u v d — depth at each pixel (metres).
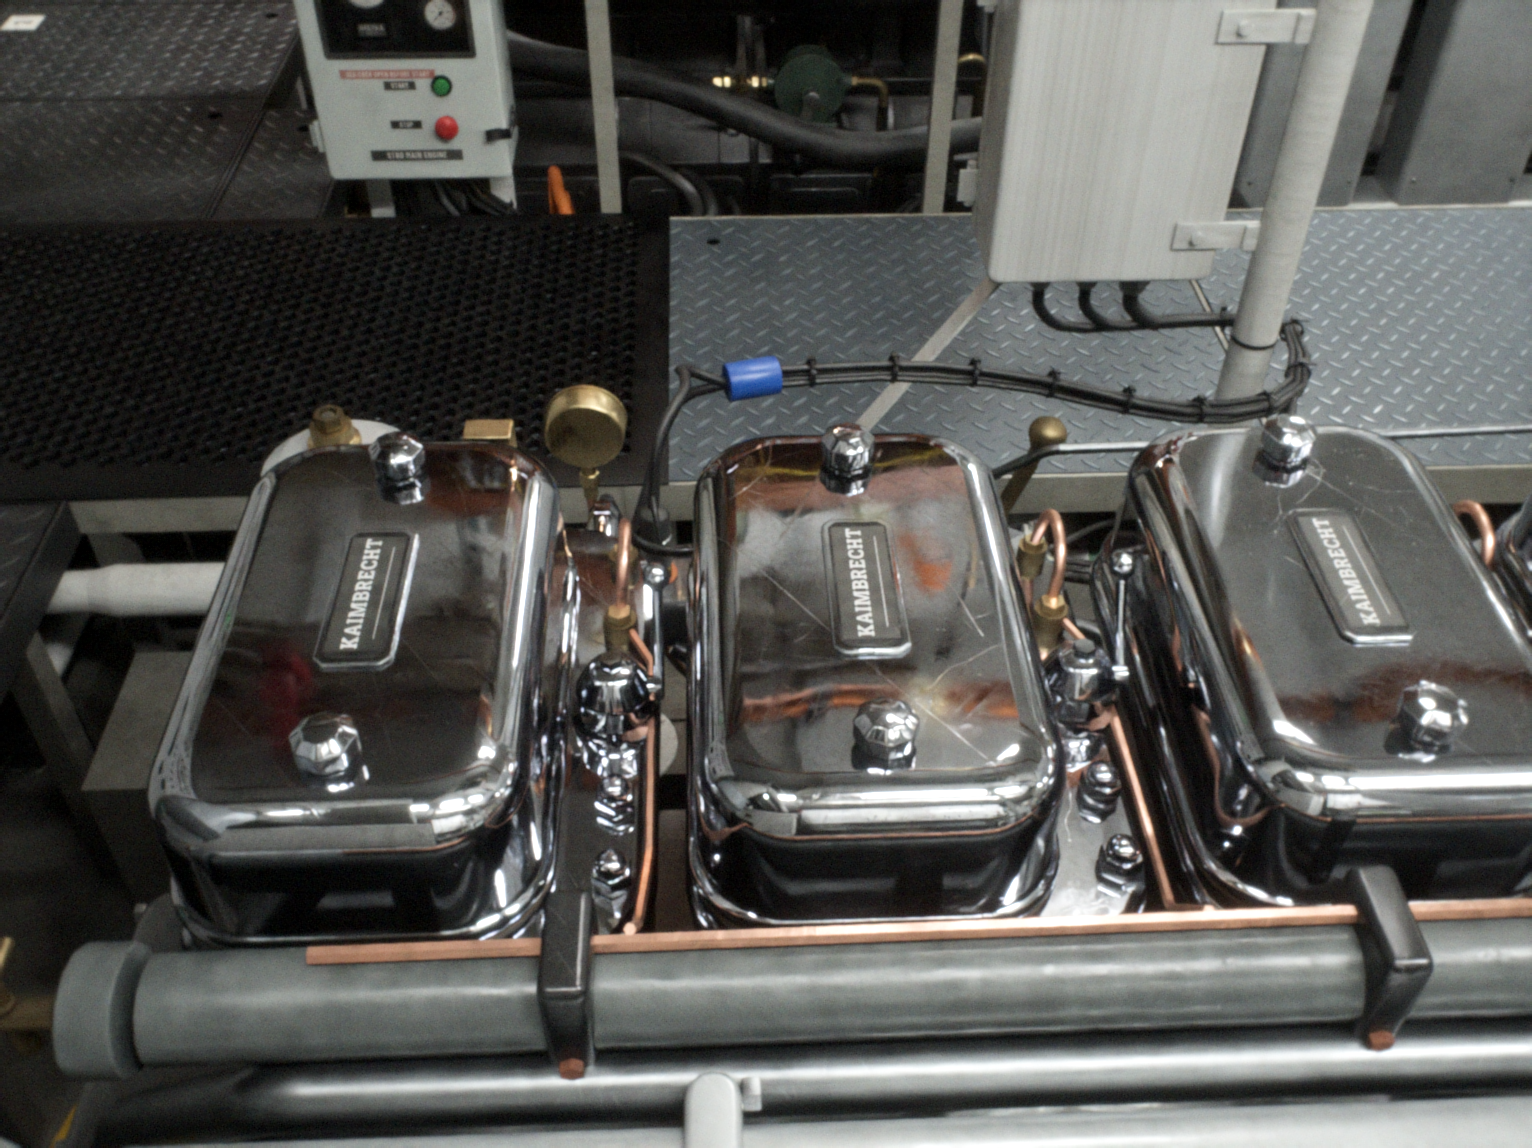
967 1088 0.615
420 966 0.607
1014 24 1.176
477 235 2.029
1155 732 0.764
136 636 1.754
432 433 1.689
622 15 2.361
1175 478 0.796
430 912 0.654
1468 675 0.683
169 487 1.610
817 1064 0.616
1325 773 0.641
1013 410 1.741
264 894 0.640
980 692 0.673
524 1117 0.611
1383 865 0.627
